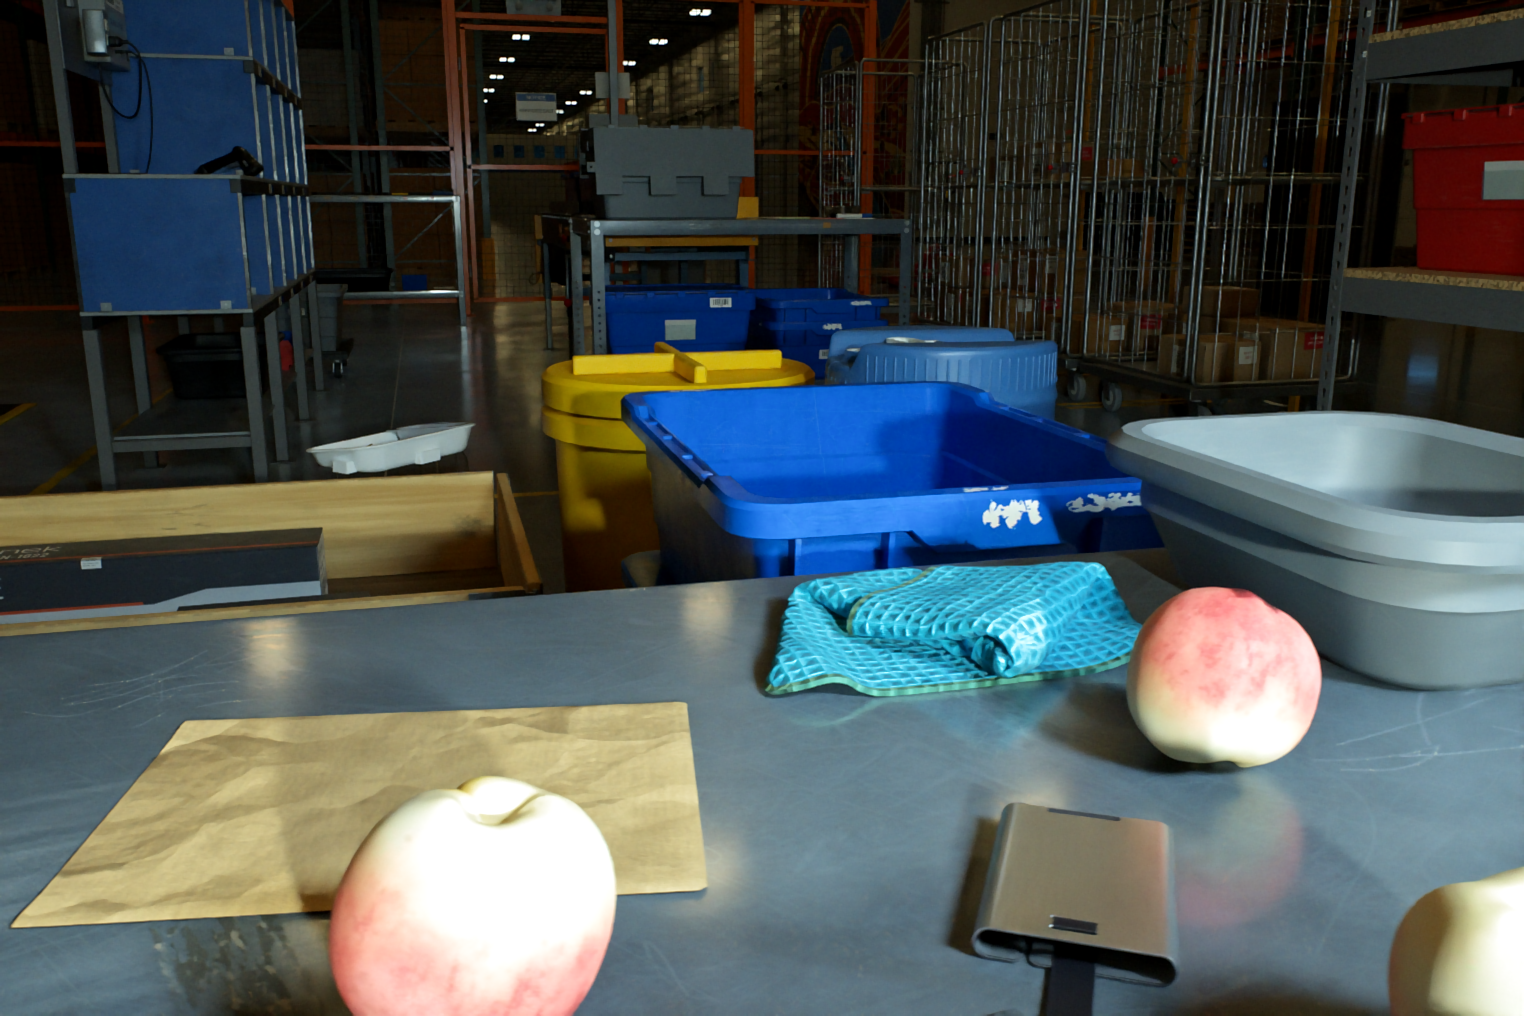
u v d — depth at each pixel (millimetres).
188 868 456
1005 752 555
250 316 3565
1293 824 491
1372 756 552
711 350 4403
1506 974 289
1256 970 398
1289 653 512
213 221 3486
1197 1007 380
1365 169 9005
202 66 3897
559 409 2108
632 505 2080
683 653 677
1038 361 1785
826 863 462
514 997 329
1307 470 840
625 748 556
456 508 2454
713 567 1164
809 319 4350
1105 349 5523
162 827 486
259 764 540
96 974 395
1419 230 2552
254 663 662
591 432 2054
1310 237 4969
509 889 329
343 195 8450
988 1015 357
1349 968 399
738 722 587
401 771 533
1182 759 527
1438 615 583
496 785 363
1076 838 456
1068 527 1001
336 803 505
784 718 592
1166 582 804
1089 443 1232
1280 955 406
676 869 453
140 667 656
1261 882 449
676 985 390
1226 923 424
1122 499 1007
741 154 4251
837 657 654
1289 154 9540
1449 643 593
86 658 669
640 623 725
